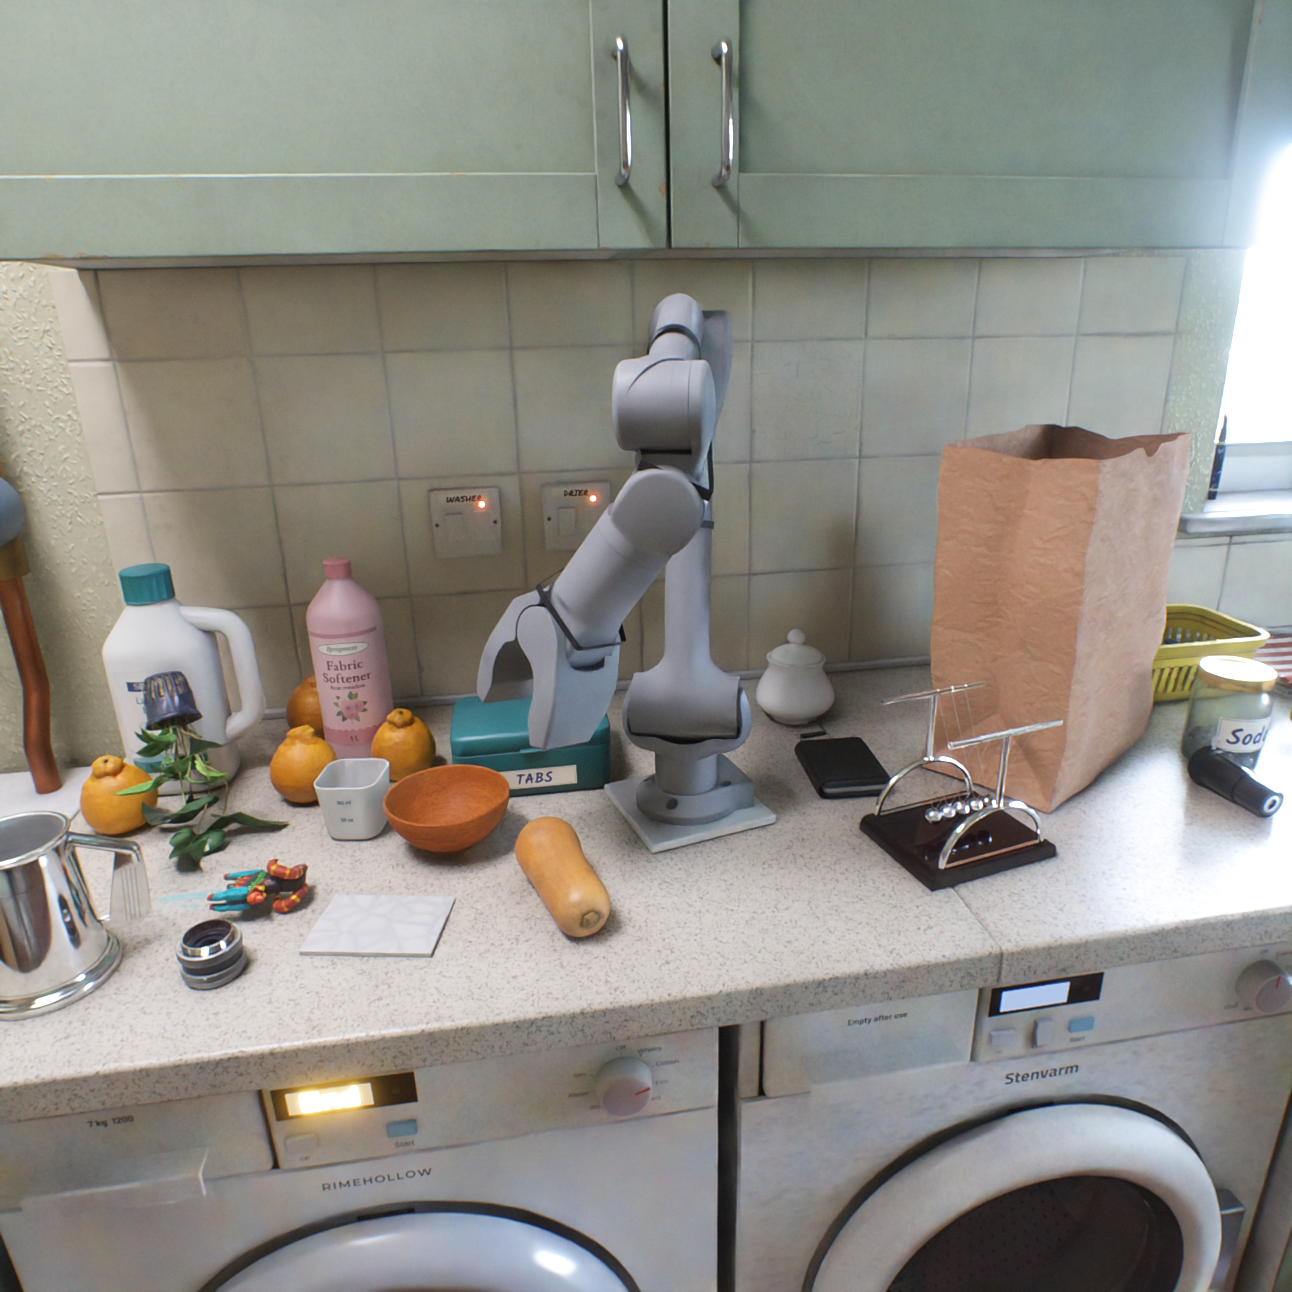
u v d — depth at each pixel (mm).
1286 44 811
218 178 709
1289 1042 896
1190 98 821
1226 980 845
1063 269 1162
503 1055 669
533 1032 666
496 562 1165
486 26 712
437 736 1117
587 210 762
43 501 1057
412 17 702
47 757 1070
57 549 1077
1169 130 827
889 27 760
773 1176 835
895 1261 832
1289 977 829
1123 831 876
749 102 762
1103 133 818
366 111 718
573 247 770
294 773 935
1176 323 1212
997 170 814
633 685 885
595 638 746
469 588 1171
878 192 796
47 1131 684
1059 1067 851
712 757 900
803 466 1191
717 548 1209
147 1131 699
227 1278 777
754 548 1218
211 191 711
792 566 1235
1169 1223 908
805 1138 825
